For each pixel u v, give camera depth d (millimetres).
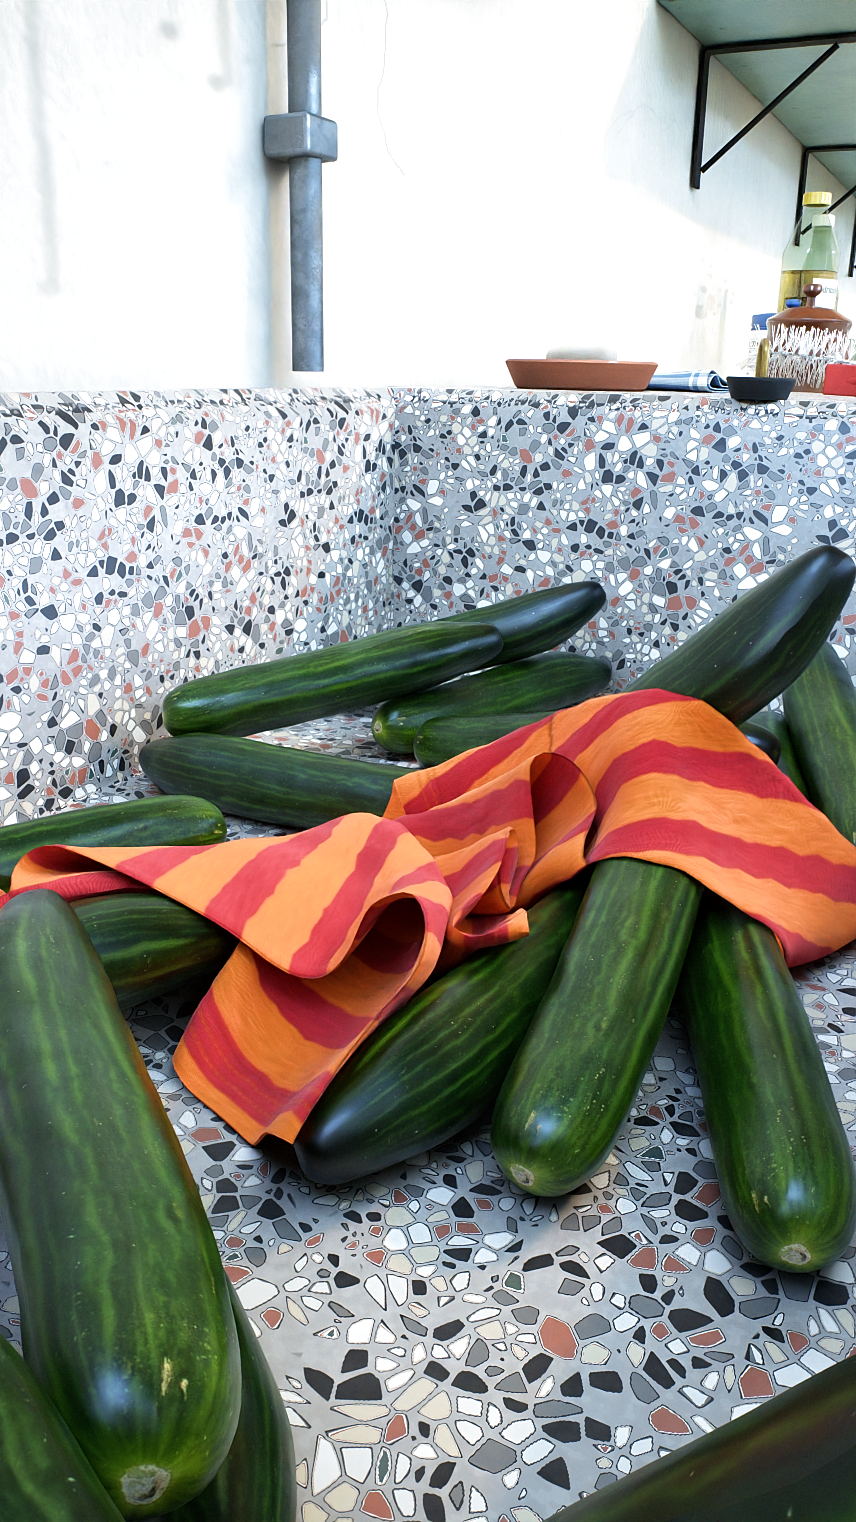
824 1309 262
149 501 568
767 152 1733
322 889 395
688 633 713
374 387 762
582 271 1152
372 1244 280
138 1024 373
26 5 507
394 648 605
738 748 404
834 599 384
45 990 258
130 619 571
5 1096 226
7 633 501
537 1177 283
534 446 726
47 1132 211
